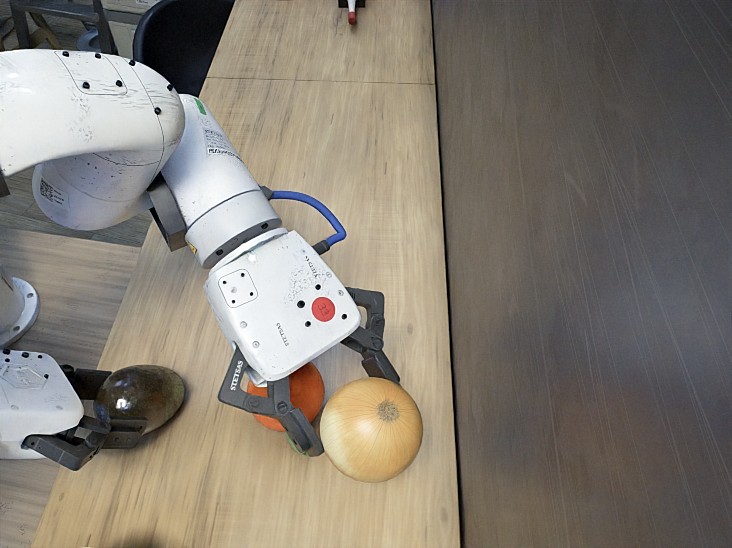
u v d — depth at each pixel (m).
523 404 0.348
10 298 0.760
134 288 0.730
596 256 0.240
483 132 0.523
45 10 2.352
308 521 0.556
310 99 0.981
